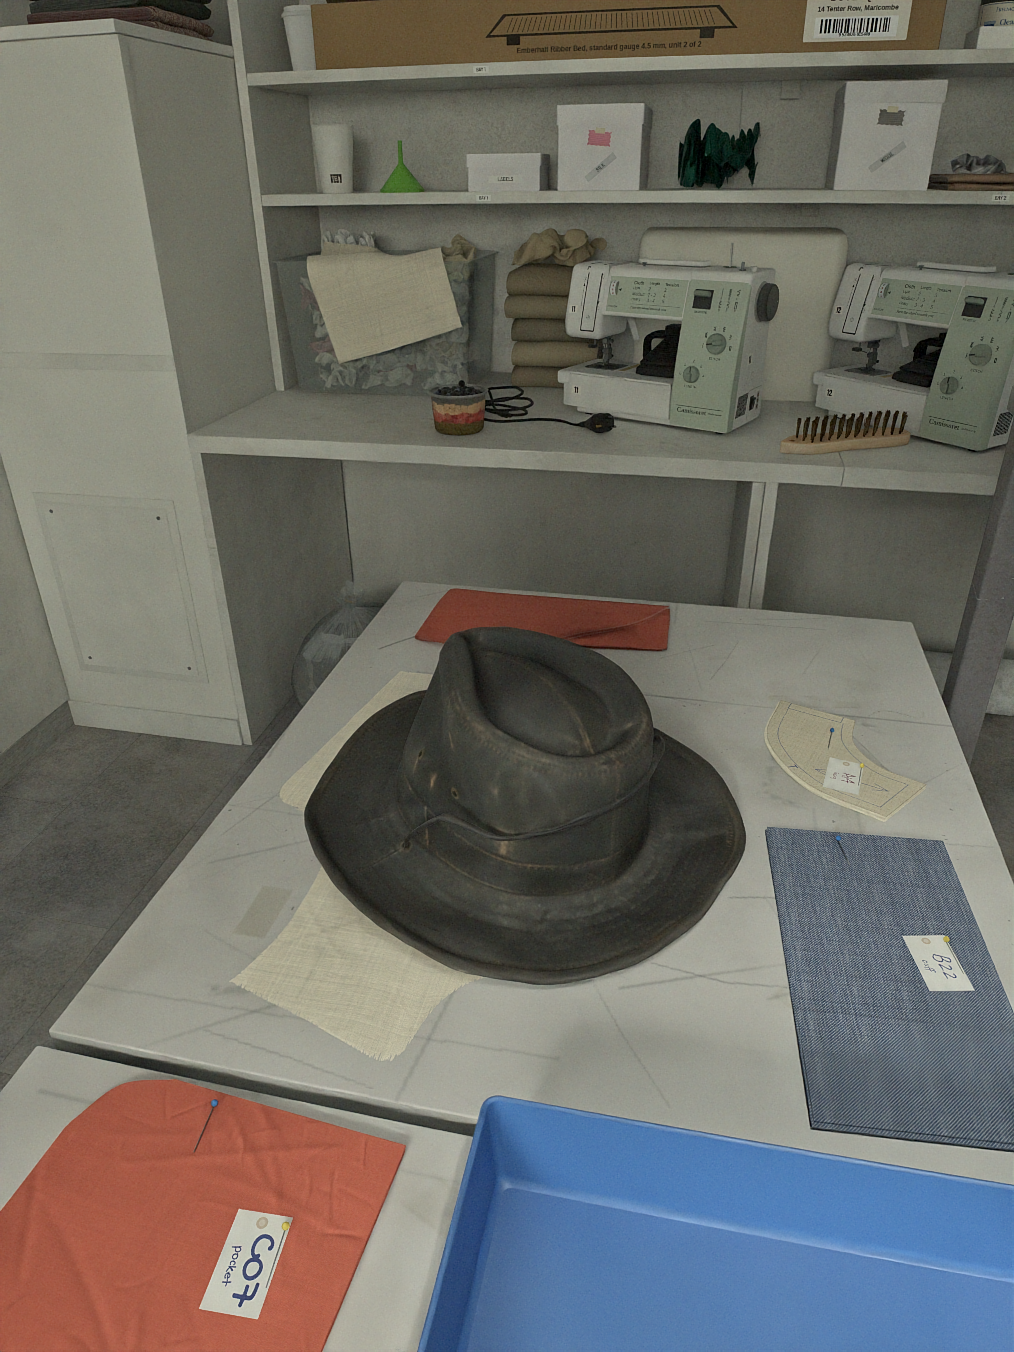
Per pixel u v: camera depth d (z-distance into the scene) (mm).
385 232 2168
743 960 579
